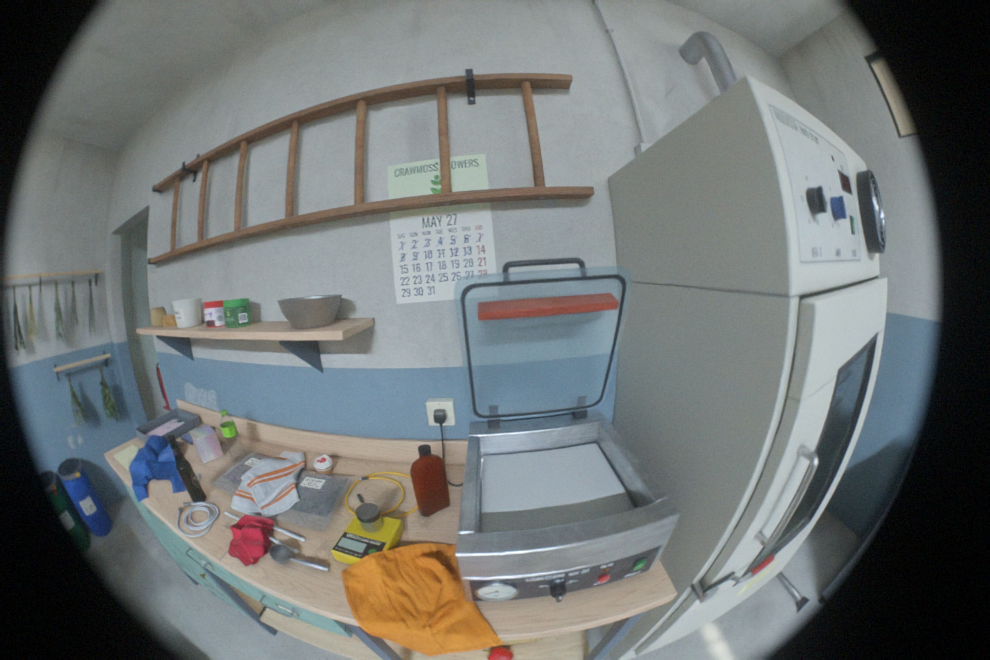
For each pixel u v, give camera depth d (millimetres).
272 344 881
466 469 552
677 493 427
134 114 724
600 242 816
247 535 386
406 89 742
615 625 306
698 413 417
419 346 856
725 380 352
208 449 672
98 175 729
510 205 821
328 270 855
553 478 566
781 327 236
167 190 874
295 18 798
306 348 792
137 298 1326
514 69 791
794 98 689
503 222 825
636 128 785
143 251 1395
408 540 516
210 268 879
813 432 190
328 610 270
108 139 687
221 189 858
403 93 762
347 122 824
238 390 904
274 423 903
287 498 565
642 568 313
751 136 243
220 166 853
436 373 859
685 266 476
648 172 565
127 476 332
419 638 250
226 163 851
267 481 626
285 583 305
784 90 695
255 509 503
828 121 492
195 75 824
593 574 315
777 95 198
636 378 697
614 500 449
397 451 858
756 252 283
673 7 717
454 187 823
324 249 851
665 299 558
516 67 790
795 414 196
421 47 796
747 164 268
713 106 301
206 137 849
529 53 783
